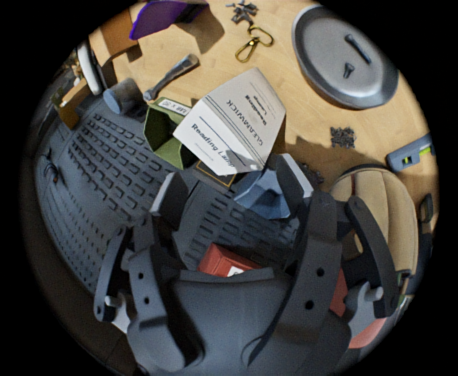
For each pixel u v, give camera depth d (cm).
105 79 16.3
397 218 5.9
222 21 6.2
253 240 30.7
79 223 19.1
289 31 5.3
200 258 27.2
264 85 14.5
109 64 12.4
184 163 27.6
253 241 31.2
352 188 16.6
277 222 33.4
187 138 15.2
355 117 11.2
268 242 32.1
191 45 11.8
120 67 16.0
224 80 18.5
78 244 17.4
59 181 17.1
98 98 27.0
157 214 6.1
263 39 8.3
